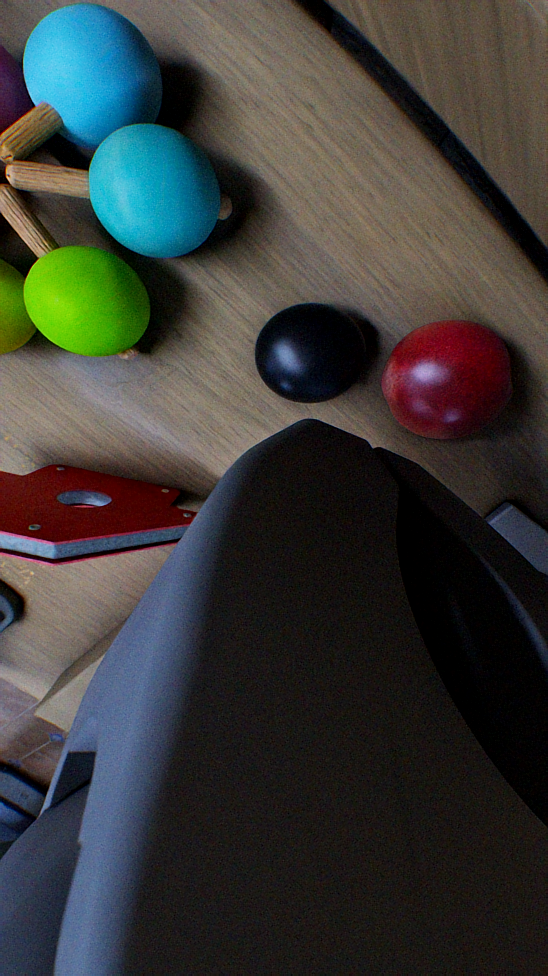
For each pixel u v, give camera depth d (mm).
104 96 139
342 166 186
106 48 128
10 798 1755
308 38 163
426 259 202
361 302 212
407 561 70
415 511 69
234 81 171
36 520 179
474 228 195
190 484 260
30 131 141
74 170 151
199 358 227
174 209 155
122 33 129
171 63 168
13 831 1707
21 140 141
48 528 175
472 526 69
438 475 252
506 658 50
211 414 240
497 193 200
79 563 289
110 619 311
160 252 176
